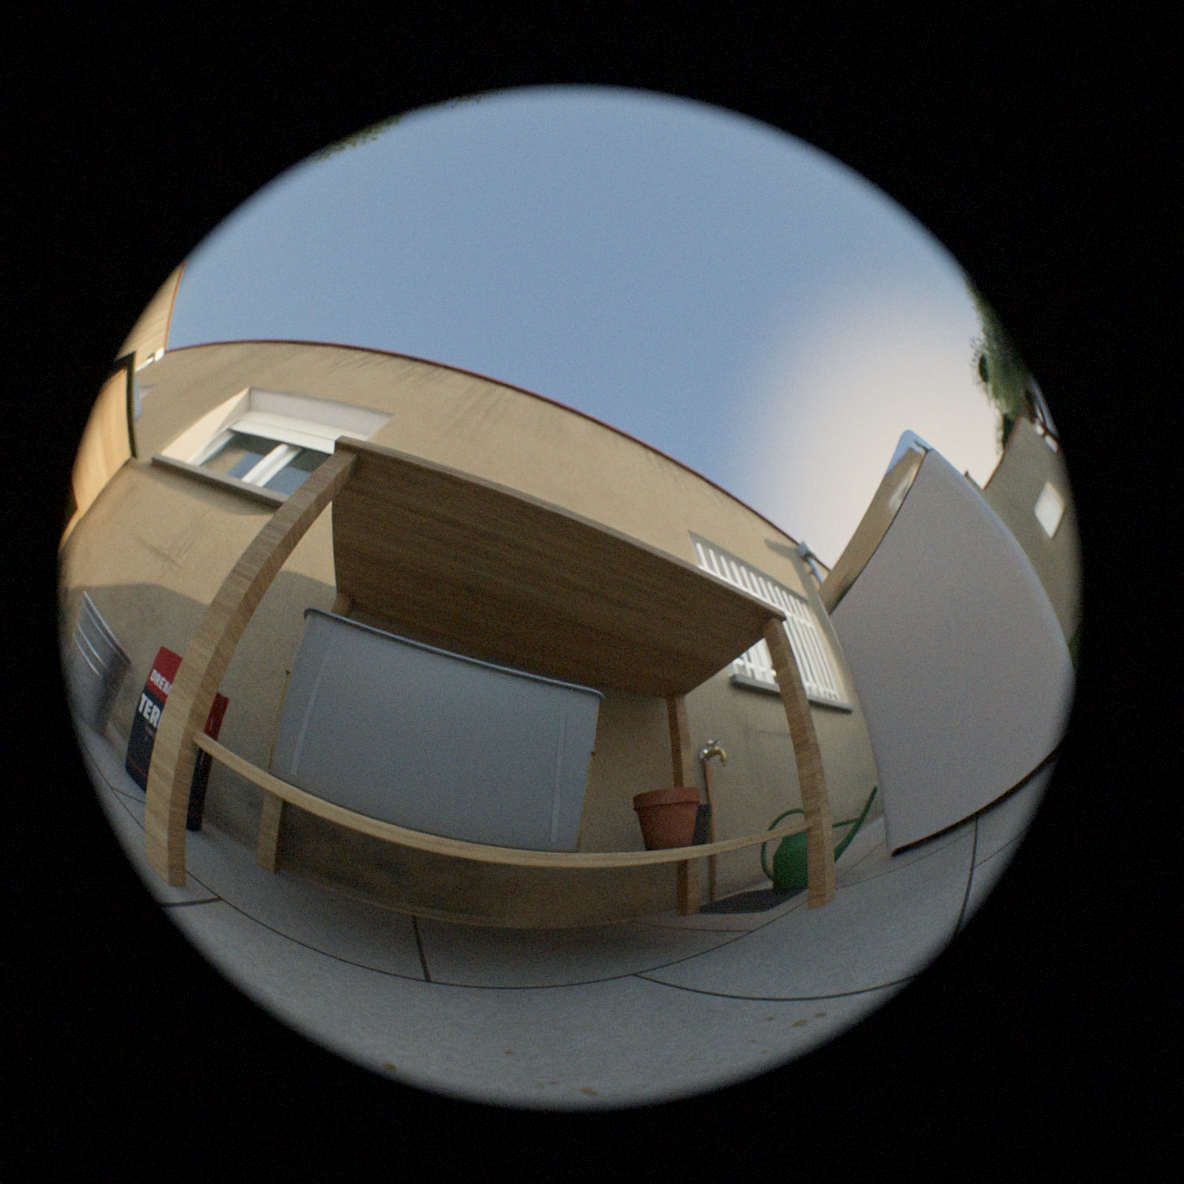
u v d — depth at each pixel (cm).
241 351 150.1
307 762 31.4
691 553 210.0
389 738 38.8
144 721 21.4
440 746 41.3
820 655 246.5
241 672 63.2
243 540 83.4
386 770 36.2
